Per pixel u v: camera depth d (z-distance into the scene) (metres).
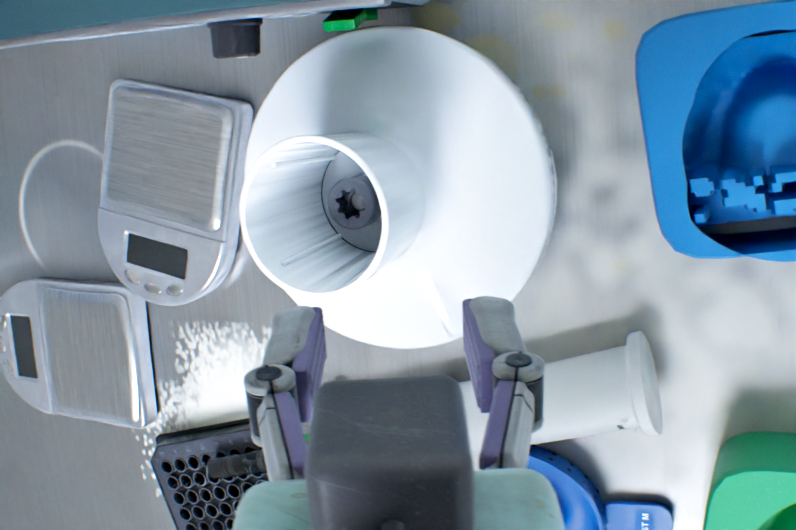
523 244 0.345
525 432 0.189
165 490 0.462
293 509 0.146
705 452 0.374
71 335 0.457
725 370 0.363
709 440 0.372
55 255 0.469
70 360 0.461
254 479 0.444
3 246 0.482
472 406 0.375
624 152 0.358
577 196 0.369
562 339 0.384
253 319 0.434
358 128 0.341
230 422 0.450
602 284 0.373
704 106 0.329
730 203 0.311
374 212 0.329
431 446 0.124
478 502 0.146
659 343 0.371
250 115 0.405
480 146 0.338
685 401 0.372
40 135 0.456
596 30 0.351
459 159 0.339
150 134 0.413
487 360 0.213
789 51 0.316
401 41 0.343
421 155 0.335
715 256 0.315
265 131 0.370
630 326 0.373
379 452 0.123
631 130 0.355
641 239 0.364
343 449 0.124
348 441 0.126
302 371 0.212
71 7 0.309
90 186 0.451
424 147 0.337
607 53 0.351
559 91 0.361
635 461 0.385
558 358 0.387
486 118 0.336
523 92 0.366
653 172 0.316
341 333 0.382
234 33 0.343
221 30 0.343
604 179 0.363
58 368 0.465
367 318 0.372
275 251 0.321
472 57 0.336
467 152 0.338
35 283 0.461
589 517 0.397
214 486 0.455
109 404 0.458
